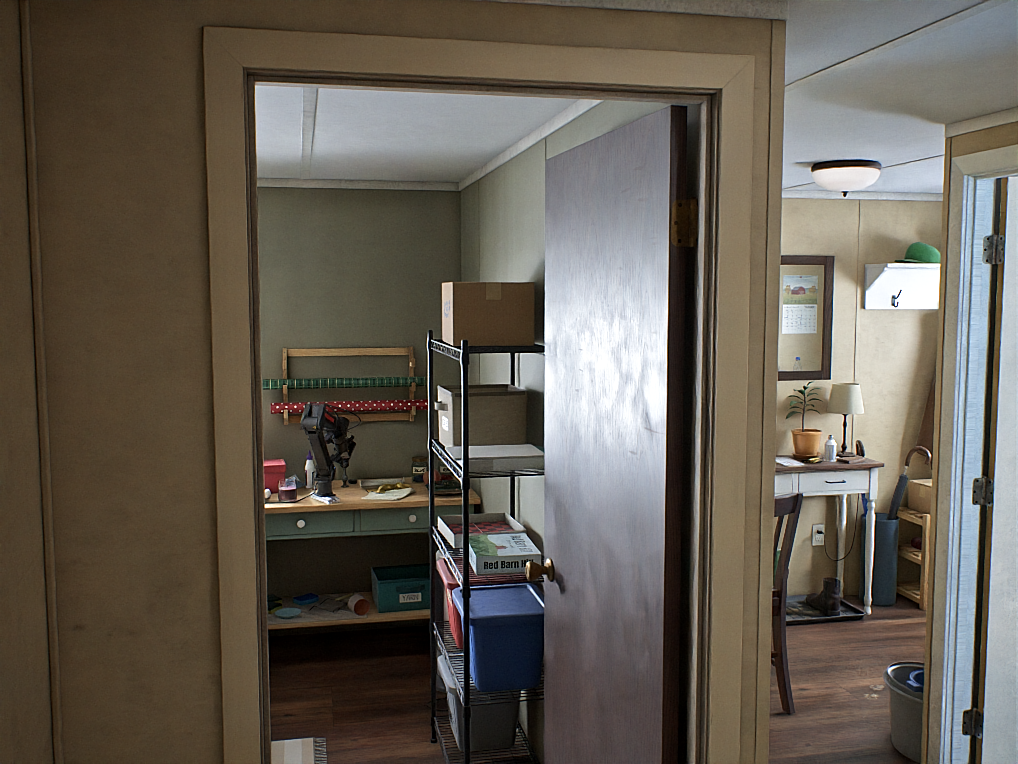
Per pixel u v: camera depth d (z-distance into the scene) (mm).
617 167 2143
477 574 2967
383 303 4781
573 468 2484
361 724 3834
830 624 4984
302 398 4741
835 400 5181
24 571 1485
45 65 1543
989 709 3206
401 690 4161
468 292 3084
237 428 1641
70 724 1642
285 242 4659
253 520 1662
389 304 4788
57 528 1609
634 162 2049
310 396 4748
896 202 5308
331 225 4696
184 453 1641
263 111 2921
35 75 1541
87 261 1582
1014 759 3238
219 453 1637
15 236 1474
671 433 1932
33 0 1531
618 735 2224
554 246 2589
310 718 3888
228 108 1593
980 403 3150
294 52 1606
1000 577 3168
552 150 3070
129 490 1628
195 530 1656
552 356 2630
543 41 1704
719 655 1867
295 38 1603
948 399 3163
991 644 3185
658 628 1989
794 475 4973
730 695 1877
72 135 1560
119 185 1582
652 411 1991
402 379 4738
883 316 5354
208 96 1583
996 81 2510
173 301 1615
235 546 1658
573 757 2543
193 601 1666
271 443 4730
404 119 3057
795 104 2817
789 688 3934
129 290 1599
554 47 1693
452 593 3183
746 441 1853
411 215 4771
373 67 1635
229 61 1587
